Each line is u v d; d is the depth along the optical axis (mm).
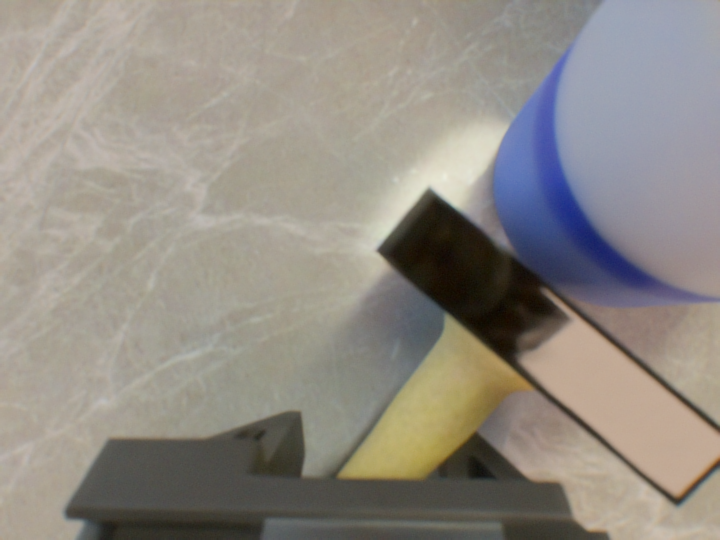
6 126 174
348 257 168
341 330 165
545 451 161
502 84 172
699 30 66
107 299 168
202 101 174
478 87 172
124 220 170
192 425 164
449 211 96
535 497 91
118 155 172
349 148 171
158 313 167
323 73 174
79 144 173
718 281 97
